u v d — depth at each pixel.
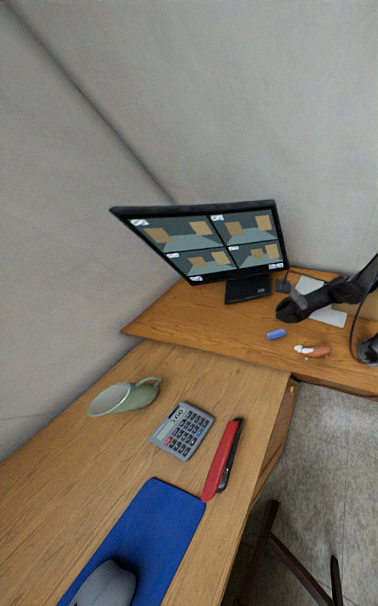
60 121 0.448
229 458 0.434
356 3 0.286
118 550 0.378
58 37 0.415
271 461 0.688
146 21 0.356
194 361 0.585
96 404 0.450
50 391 0.497
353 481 0.917
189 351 0.607
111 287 0.544
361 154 0.403
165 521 0.391
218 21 0.328
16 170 0.410
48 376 0.487
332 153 0.414
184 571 0.362
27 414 0.480
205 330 0.582
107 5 0.361
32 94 0.423
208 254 0.532
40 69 0.431
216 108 0.407
